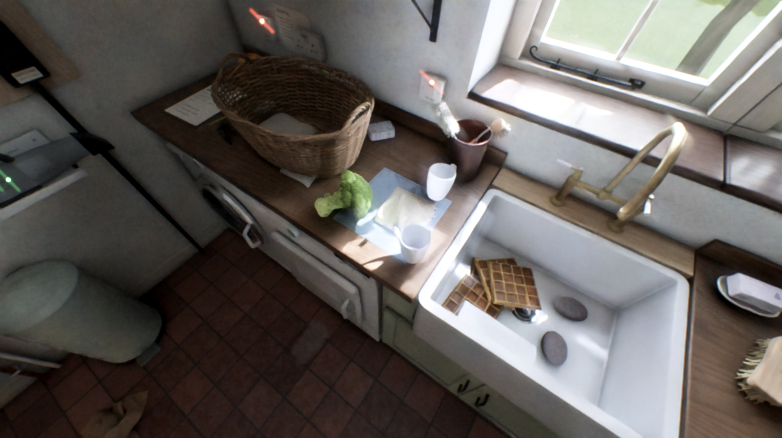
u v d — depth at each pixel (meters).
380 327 1.382
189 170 1.513
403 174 1.026
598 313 1.001
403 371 1.482
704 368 0.668
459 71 0.923
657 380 0.689
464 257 1.123
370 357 1.519
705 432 0.597
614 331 0.959
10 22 0.876
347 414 1.370
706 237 0.826
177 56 1.282
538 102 0.915
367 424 1.348
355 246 0.847
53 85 1.008
